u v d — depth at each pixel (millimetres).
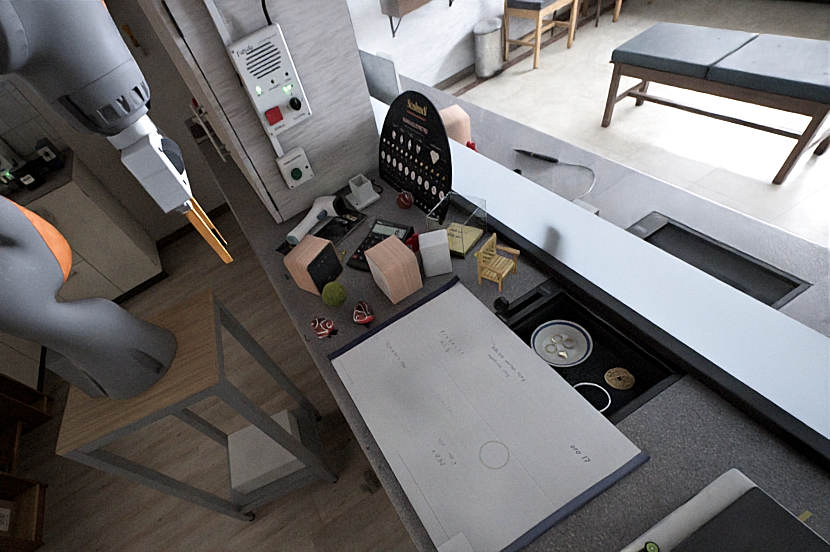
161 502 1884
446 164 865
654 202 816
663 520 450
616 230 602
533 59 3468
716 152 2228
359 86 980
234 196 1334
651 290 605
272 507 1719
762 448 520
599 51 3238
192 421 1577
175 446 2056
